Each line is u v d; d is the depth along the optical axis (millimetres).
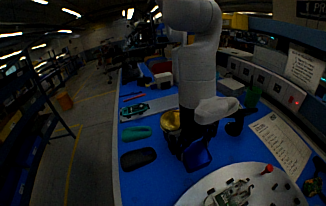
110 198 795
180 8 115
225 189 163
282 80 261
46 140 846
